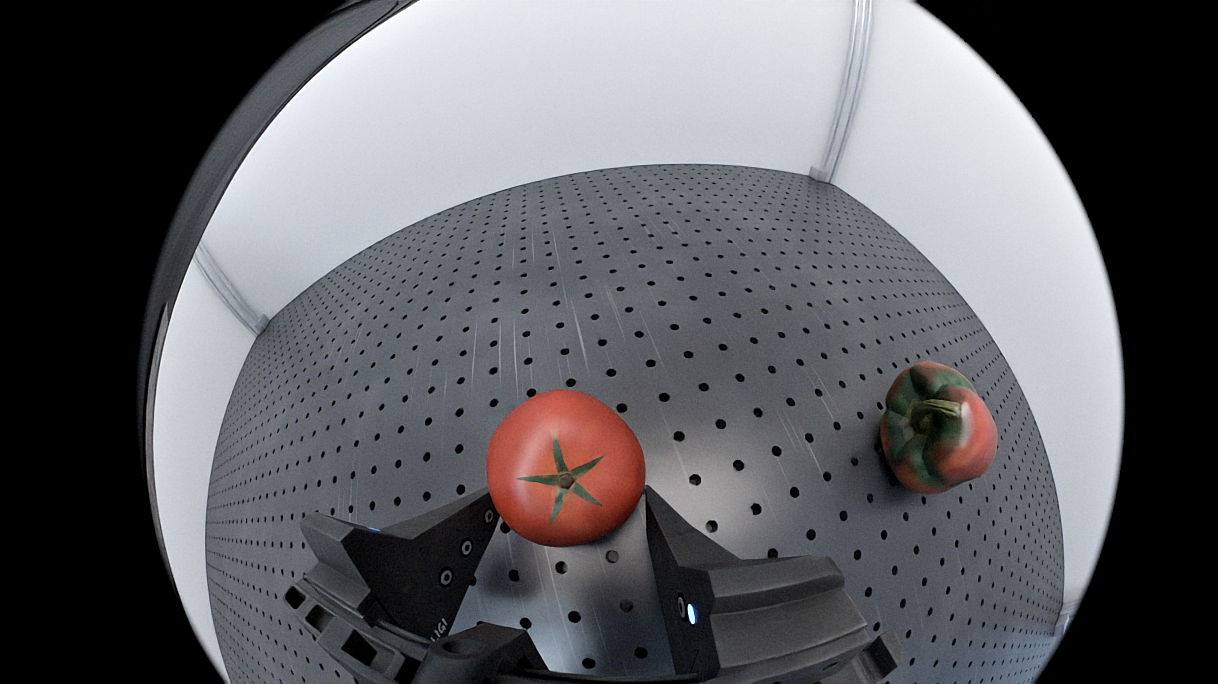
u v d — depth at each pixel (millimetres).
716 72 238
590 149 341
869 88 181
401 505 133
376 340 202
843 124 283
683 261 230
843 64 170
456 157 281
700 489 138
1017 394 154
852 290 218
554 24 139
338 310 241
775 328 190
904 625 85
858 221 316
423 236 303
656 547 89
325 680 55
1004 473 114
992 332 200
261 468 134
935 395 97
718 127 333
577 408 99
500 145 292
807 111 290
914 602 90
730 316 196
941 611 80
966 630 62
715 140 356
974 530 100
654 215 277
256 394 186
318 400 173
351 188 229
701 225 265
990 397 155
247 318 226
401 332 204
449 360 184
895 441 123
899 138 208
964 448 74
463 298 218
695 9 130
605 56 204
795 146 365
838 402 159
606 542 127
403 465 145
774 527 126
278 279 248
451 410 164
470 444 152
